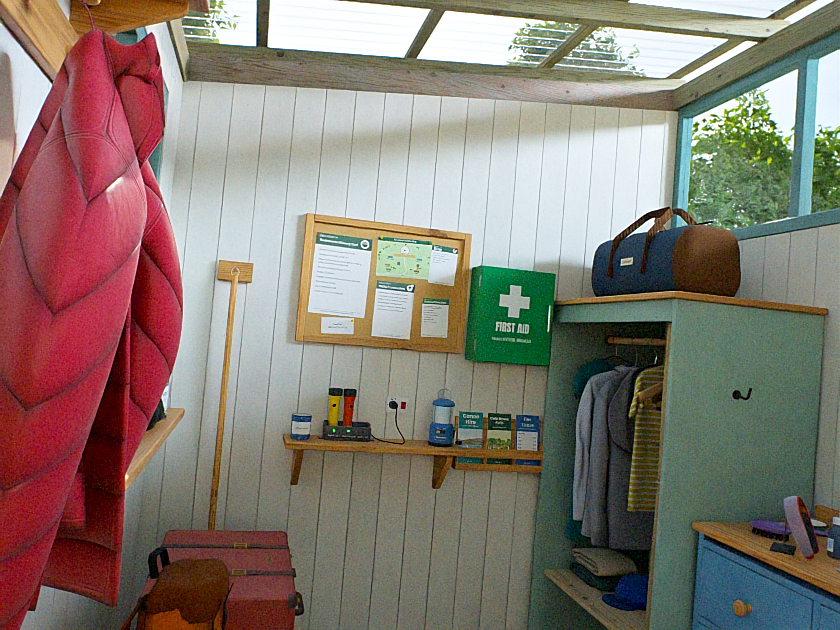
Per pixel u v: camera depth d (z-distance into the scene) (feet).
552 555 8.469
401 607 8.092
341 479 7.931
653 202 9.061
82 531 2.686
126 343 2.567
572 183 8.756
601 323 8.691
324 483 7.879
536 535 8.419
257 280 7.718
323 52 8.140
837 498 6.170
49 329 1.857
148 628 3.944
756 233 7.483
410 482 8.144
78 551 2.688
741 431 6.197
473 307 8.171
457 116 8.366
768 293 7.251
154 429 5.271
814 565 4.899
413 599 8.132
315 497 7.850
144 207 2.358
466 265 8.298
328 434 7.557
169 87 6.598
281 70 7.860
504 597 8.432
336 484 7.915
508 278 8.055
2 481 1.863
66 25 3.067
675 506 6.007
